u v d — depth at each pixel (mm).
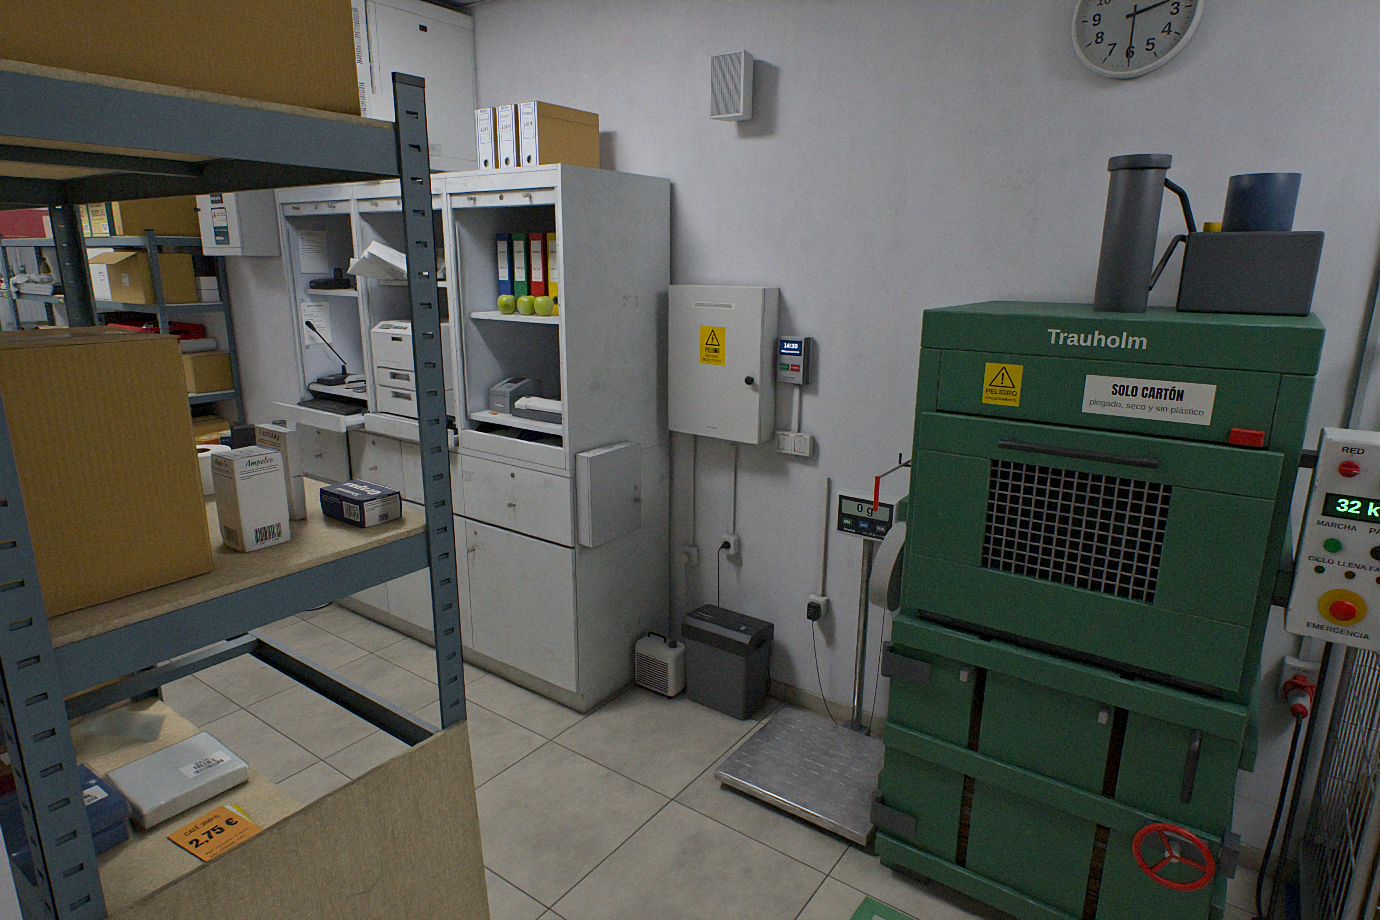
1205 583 1800
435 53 3600
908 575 2222
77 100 706
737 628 3244
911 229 2738
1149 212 1968
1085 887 2102
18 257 9126
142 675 1371
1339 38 2018
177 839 1459
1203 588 1804
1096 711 1998
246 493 960
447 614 1126
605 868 2480
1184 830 1842
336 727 3209
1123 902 2052
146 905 841
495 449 3245
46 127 691
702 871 2471
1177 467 1788
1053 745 2079
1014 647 2093
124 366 809
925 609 2211
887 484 2972
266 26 897
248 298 5457
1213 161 2215
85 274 1698
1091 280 2448
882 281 2833
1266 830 2460
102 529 816
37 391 754
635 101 3297
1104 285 2050
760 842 2599
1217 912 1961
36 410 756
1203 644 1826
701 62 3084
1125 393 1850
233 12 867
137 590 851
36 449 760
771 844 2588
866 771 2843
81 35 759
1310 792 2372
